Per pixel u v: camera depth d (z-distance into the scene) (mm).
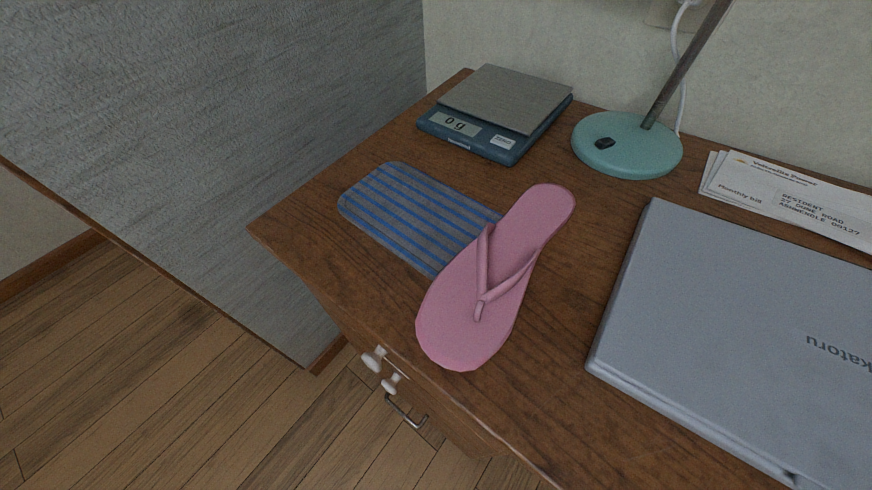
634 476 233
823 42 342
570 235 365
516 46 549
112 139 349
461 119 476
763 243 311
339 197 419
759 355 251
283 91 475
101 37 307
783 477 216
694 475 231
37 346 1104
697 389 239
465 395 272
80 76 308
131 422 941
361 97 600
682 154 415
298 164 560
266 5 403
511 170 437
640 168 401
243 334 1086
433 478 819
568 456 242
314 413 926
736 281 289
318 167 600
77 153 332
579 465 238
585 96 532
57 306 1197
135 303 1184
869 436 216
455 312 297
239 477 845
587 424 254
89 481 859
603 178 417
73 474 871
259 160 498
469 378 280
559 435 251
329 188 437
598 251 350
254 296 630
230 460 869
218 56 389
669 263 304
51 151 317
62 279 1271
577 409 261
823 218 350
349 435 888
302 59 474
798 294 278
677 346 258
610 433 249
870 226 340
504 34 549
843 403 228
